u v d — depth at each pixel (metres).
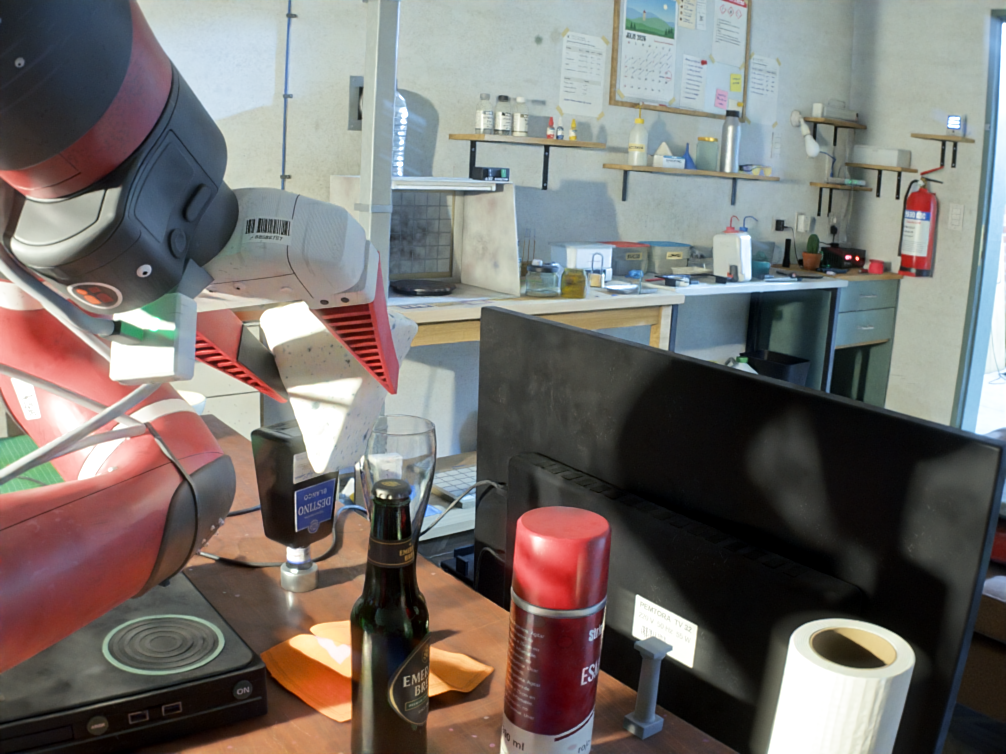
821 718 0.451
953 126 3.870
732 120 3.686
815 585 0.841
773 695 0.881
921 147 4.107
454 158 3.107
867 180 4.368
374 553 0.657
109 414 0.461
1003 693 1.744
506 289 2.794
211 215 0.411
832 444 0.855
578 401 1.141
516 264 2.745
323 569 1.048
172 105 0.354
